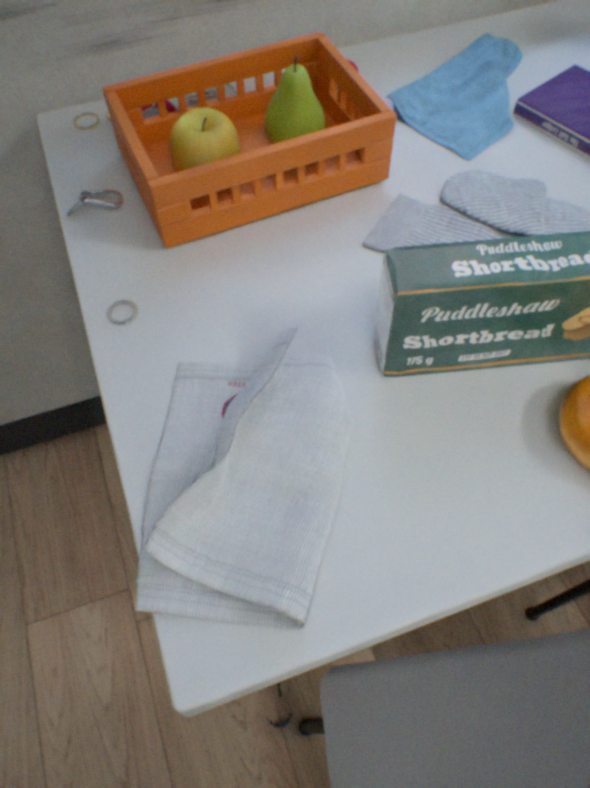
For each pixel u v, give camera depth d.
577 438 0.508
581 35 0.886
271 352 0.559
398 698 0.680
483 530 0.499
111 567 1.232
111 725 1.084
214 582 0.472
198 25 0.813
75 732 1.079
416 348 0.544
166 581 0.476
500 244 0.515
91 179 0.736
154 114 0.803
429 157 0.748
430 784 0.636
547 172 0.730
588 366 0.582
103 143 0.773
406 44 0.881
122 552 1.248
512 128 0.775
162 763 1.052
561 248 0.512
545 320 0.528
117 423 0.558
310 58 0.753
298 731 1.074
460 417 0.555
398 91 0.790
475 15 0.936
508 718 0.672
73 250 0.674
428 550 0.491
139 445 0.545
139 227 0.692
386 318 0.529
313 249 0.669
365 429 0.550
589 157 0.739
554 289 0.498
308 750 1.058
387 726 0.664
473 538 0.495
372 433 0.548
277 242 0.676
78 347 1.197
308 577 0.462
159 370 0.588
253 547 0.482
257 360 0.592
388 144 0.678
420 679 0.692
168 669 0.448
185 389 0.571
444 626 1.163
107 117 0.796
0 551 1.253
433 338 0.534
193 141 0.656
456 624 1.164
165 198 0.615
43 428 1.345
